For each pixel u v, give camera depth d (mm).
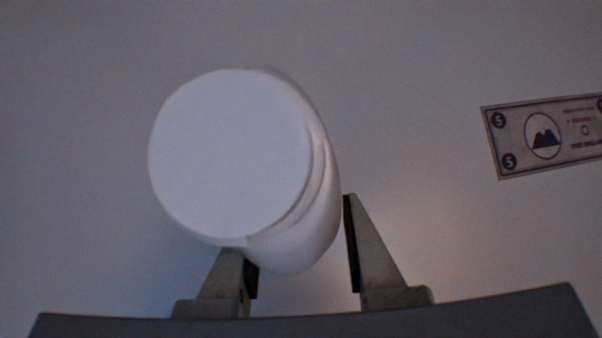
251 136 50
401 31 350
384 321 67
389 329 66
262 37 349
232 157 51
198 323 70
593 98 336
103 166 326
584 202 315
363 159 325
